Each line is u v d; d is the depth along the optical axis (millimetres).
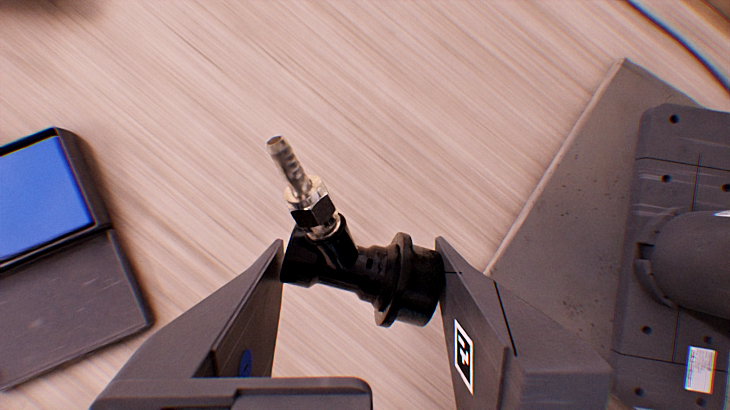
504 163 265
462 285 122
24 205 242
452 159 264
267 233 259
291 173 116
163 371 86
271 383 81
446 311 142
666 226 235
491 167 265
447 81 266
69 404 253
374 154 263
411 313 139
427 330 260
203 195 259
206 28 262
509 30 268
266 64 263
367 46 265
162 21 262
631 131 258
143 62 260
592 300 255
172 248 258
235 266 258
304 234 137
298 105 262
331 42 264
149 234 257
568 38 269
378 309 144
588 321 254
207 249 258
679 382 244
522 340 93
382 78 264
